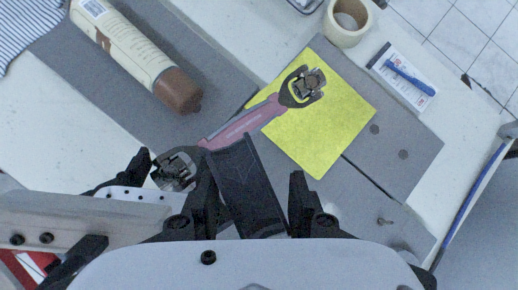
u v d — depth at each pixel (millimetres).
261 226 145
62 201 159
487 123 676
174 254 82
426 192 626
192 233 112
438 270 720
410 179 569
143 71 451
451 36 1788
